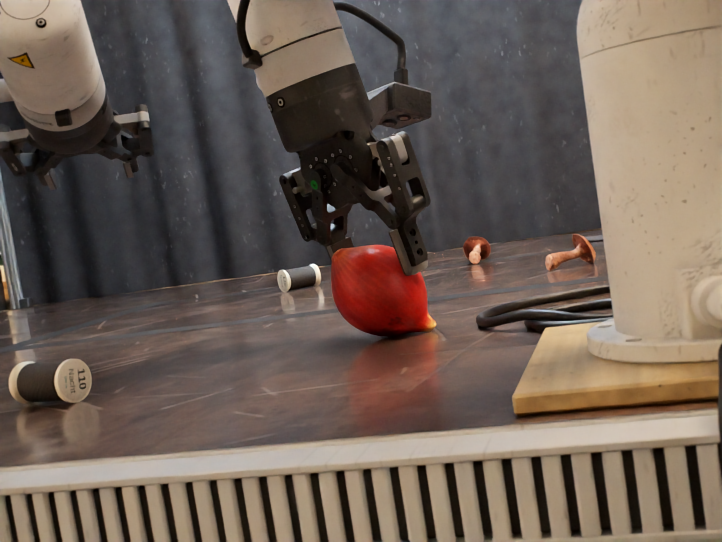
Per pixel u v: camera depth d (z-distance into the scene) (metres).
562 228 1.670
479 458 0.420
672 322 0.483
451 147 1.716
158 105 1.842
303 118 0.731
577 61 1.643
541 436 0.429
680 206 0.473
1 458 0.543
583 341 0.567
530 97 1.653
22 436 0.597
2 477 0.509
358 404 0.540
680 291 0.472
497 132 1.685
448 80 1.703
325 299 1.165
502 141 1.685
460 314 0.847
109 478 0.473
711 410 0.423
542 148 1.659
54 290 1.948
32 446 0.562
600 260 1.126
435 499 0.428
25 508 0.487
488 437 0.441
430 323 0.768
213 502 0.461
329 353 0.740
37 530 0.489
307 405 0.559
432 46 1.702
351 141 0.738
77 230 1.922
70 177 1.909
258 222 1.825
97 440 0.551
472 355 0.638
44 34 0.705
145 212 1.883
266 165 1.799
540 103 1.655
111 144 0.930
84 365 0.699
